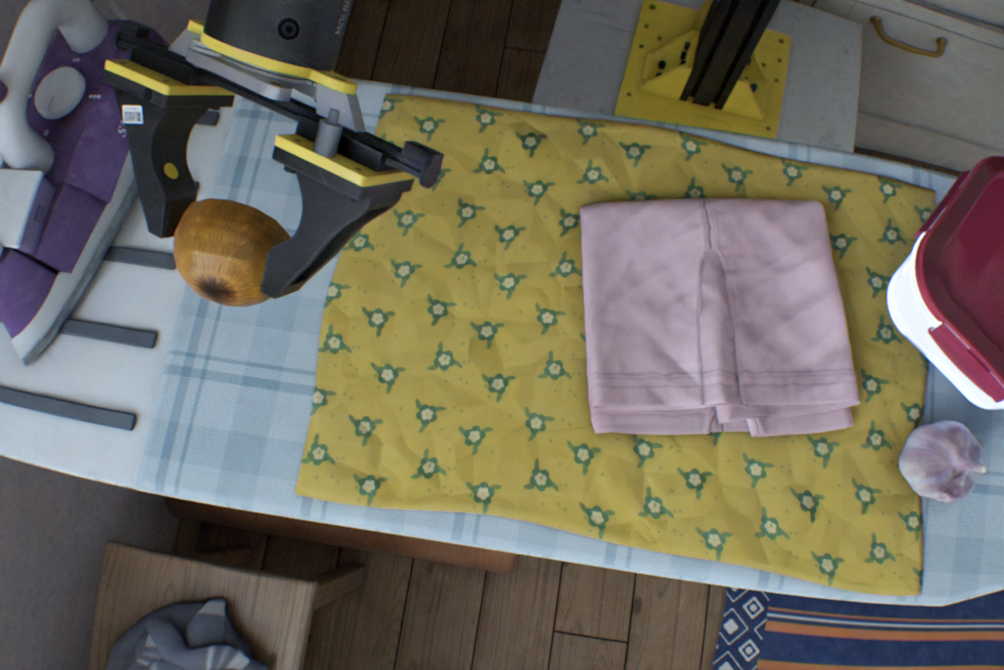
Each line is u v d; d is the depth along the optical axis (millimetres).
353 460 461
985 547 450
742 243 483
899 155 1462
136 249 508
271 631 832
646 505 456
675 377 466
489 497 456
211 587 843
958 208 431
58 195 451
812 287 478
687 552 449
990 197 439
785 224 488
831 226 501
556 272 492
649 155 512
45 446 478
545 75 968
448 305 486
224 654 772
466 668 1233
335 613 1113
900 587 444
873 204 505
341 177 272
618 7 994
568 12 991
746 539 451
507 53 1513
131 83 292
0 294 434
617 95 961
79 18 444
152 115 305
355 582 1195
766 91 945
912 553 449
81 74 465
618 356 469
